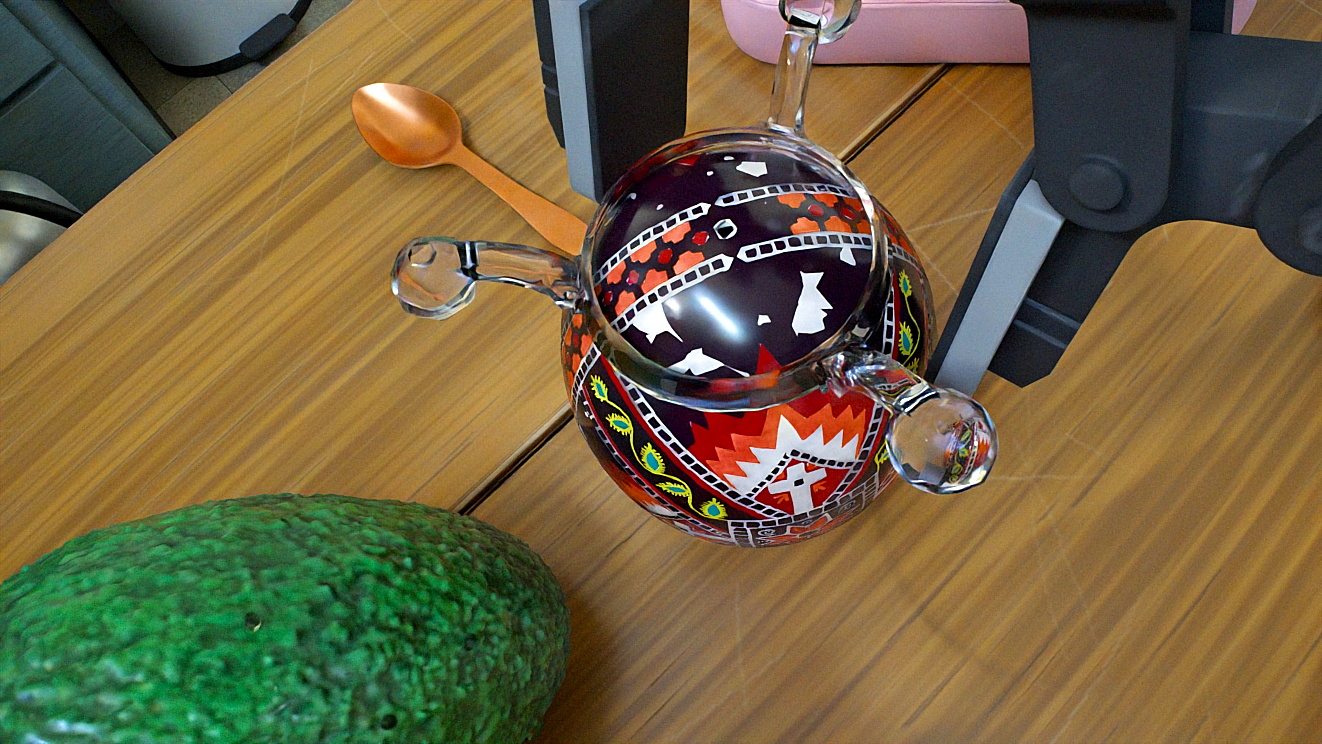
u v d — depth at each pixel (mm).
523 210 216
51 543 203
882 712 163
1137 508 171
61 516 205
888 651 167
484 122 238
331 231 229
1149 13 65
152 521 120
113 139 1014
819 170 118
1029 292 99
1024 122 213
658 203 114
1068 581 168
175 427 211
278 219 234
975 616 168
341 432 204
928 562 173
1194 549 167
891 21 208
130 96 1093
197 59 1329
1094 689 159
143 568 107
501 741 134
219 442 207
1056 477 176
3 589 108
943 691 163
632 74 120
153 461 208
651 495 128
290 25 1321
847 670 167
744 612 174
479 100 241
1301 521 165
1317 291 184
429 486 195
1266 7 219
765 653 170
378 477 198
